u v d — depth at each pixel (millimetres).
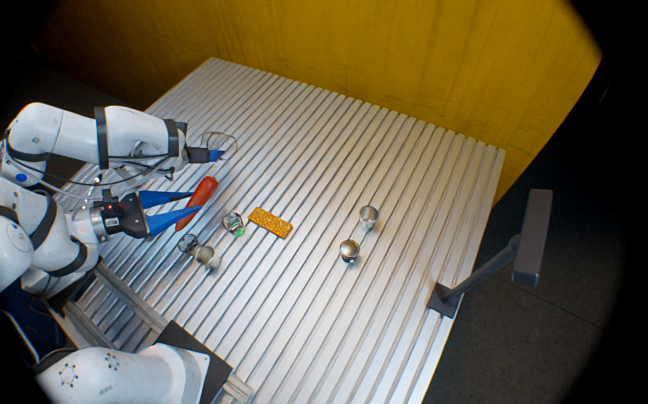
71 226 496
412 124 896
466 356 1242
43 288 609
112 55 1894
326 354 572
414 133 874
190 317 642
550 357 1182
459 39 692
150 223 572
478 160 801
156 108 1054
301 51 1012
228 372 535
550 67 610
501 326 1293
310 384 544
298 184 807
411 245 683
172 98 1080
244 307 646
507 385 1151
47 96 2801
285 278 665
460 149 828
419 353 556
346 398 525
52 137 417
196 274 688
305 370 559
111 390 318
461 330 1306
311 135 905
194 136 949
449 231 693
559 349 1193
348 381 541
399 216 727
